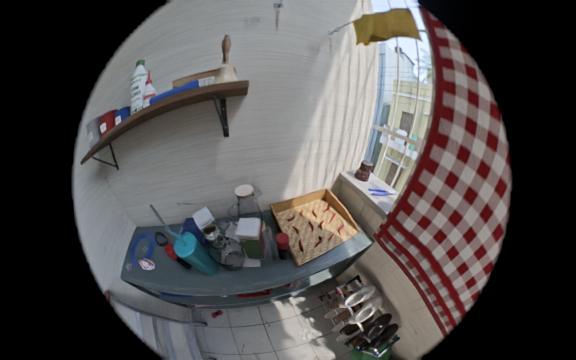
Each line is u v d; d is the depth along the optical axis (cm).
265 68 33.8
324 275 66.9
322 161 65.6
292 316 68.9
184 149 38.5
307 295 86.6
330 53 35.1
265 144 50.7
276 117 46.0
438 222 15.0
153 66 13.8
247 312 68.2
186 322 29.7
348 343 29.4
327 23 24.8
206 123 37.5
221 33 19.2
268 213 65.0
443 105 9.6
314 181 71.4
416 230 20.4
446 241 11.9
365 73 43.7
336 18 22.7
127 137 21.4
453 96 6.4
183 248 24.6
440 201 14.8
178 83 20.0
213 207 57.5
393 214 27.4
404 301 29.1
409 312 22.5
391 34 10.8
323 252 46.6
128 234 30.1
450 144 10.9
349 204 76.3
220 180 51.7
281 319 66.1
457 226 9.8
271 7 16.1
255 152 51.0
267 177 59.6
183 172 42.8
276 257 45.0
